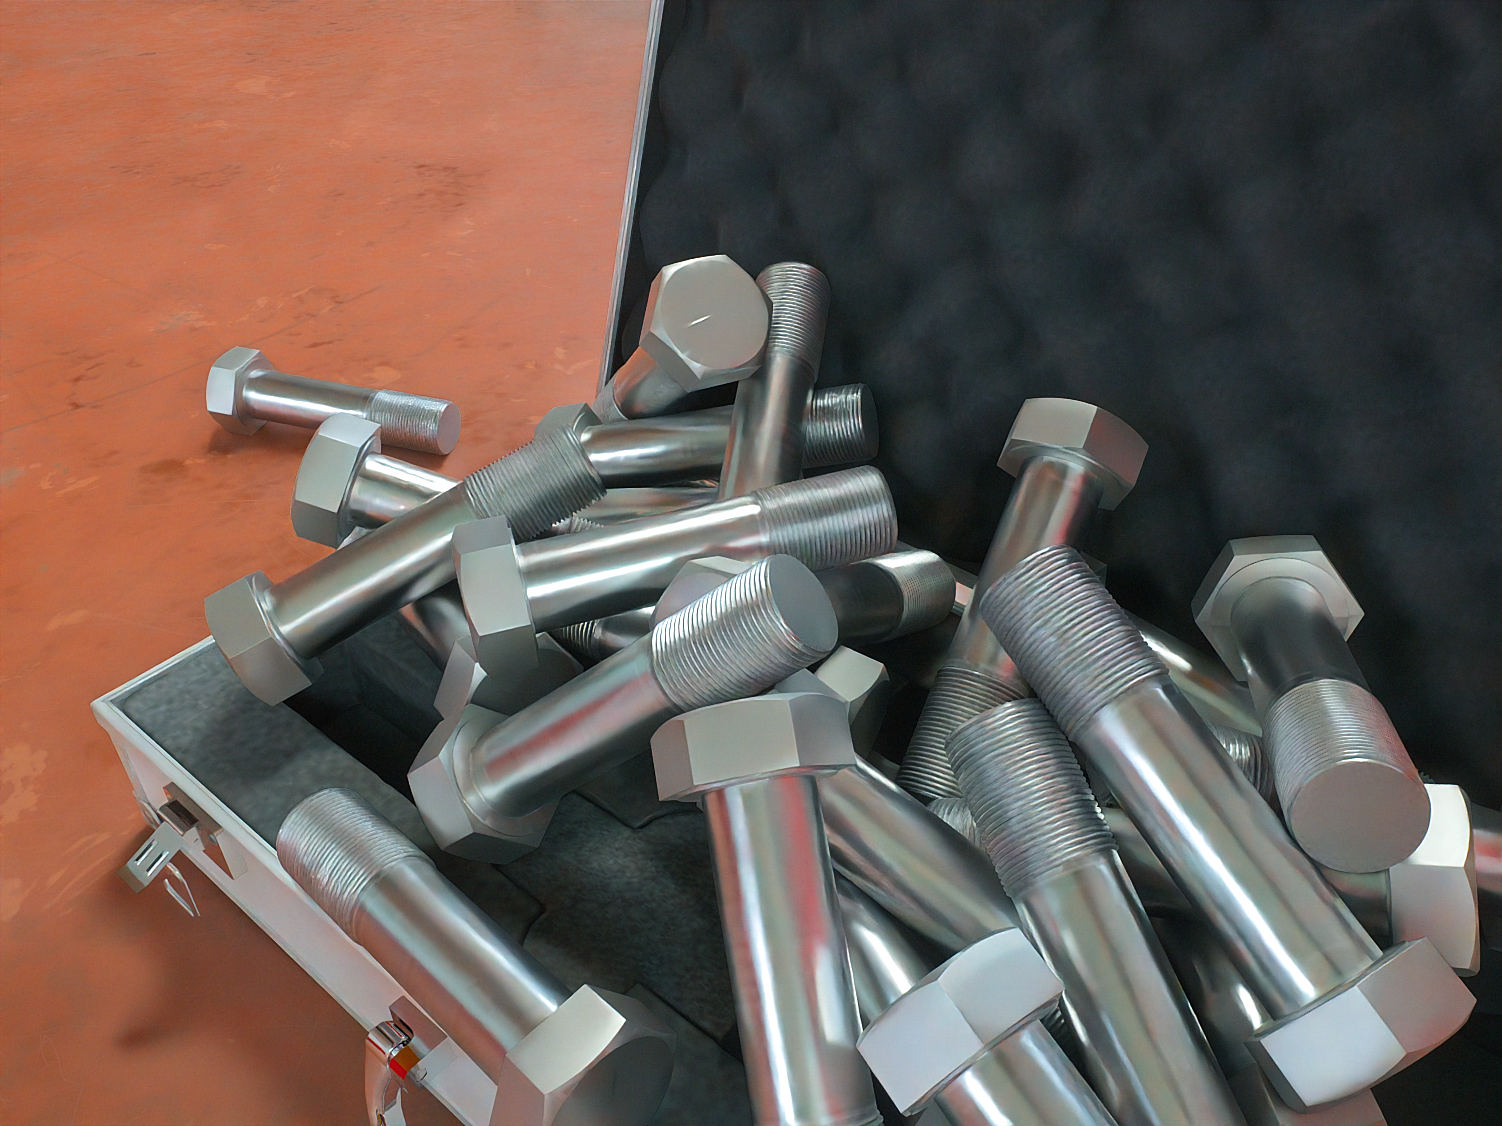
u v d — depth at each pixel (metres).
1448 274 0.329
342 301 0.761
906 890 0.289
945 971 0.228
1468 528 0.340
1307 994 0.241
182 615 0.526
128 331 0.734
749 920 0.254
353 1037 0.369
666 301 0.390
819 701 0.265
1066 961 0.261
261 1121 0.349
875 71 0.428
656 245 0.498
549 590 0.337
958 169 0.408
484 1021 0.277
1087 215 0.384
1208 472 0.383
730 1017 0.309
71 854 0.425
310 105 1.063
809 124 0.450
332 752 0.383
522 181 0.914
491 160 0.950
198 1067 0.362
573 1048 0.259
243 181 0.924
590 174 0.923
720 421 0.441
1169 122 0.367
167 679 0.410
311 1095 0.355
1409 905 0.259
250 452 0.626
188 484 0.604
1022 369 0.414
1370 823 0.250
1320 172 0.344
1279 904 0.247
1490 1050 0.340
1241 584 0.345
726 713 0.257
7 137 1.011
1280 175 0.355
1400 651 0.358
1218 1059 0.278
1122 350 0.395
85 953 0.394
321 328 0.733
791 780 0.261
